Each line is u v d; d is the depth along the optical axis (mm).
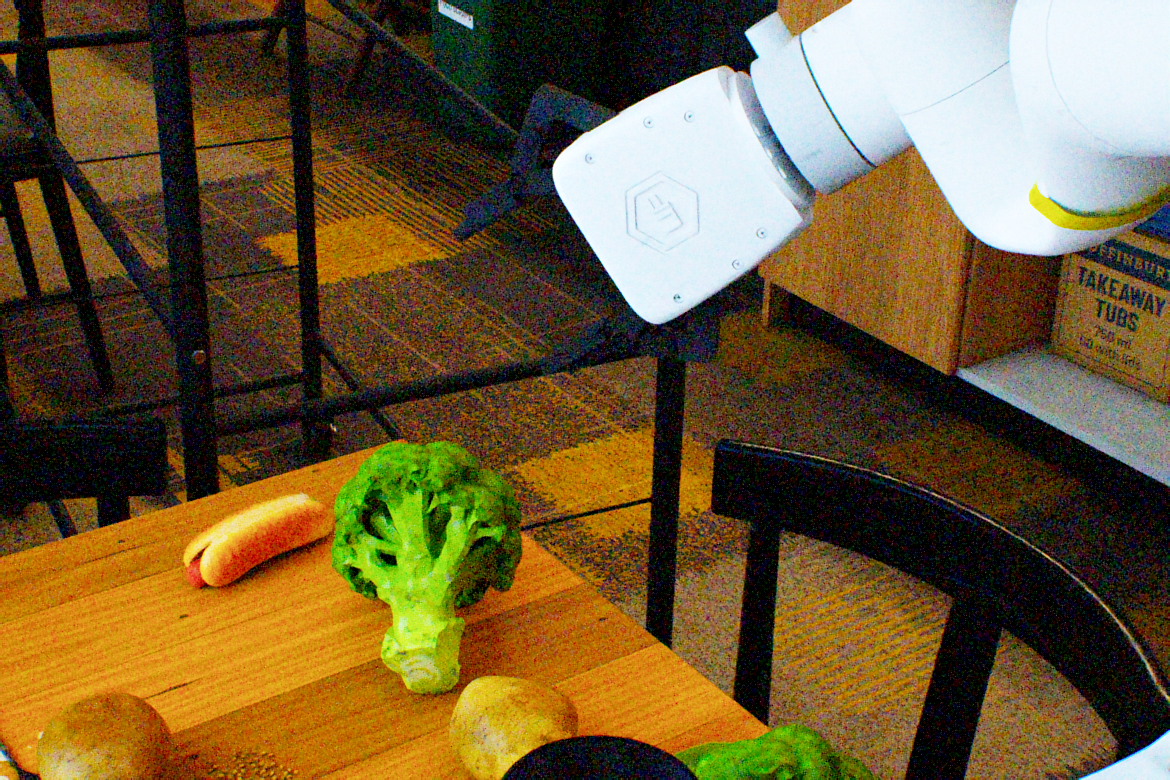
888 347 3463
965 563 1584
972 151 832
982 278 3188
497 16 4336
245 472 3114
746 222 950
